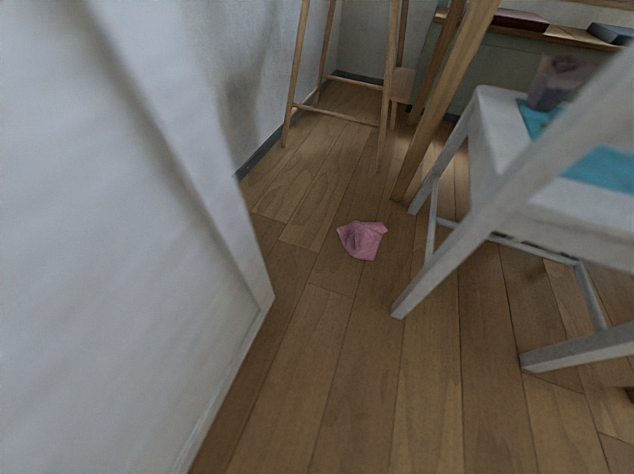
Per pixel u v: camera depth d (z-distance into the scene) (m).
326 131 1.225
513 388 0.552
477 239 0.353
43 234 0.118
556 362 0.510
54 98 0.107
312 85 1.369
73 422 0.166
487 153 0.363
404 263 0.748
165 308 0.221
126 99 0.136
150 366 0.226
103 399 0.185
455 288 0.706
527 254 0.812
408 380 0.545
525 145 0.370
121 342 0.184
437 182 0.691
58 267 0.129
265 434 0.466
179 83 0.156
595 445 0.497
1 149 0.097
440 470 0.454
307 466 0.443
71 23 0.105
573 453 0.486
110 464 0.214
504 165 0.328
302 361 0.552
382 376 0.546
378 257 0.754
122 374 0.195
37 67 0.099
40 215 0.115
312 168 1.018
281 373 0.533
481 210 0.321
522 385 0.557
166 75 0.146
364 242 0.772
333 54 1.555
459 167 1.115
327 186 0.952
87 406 0.173
